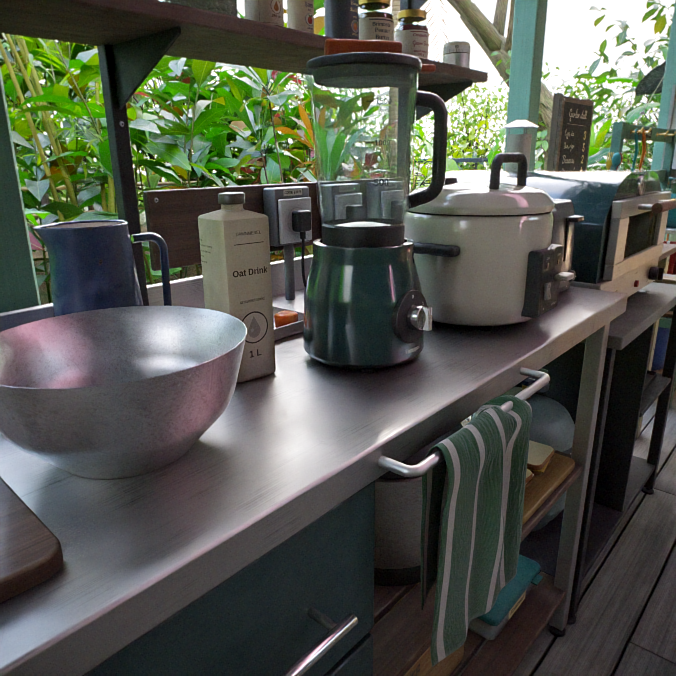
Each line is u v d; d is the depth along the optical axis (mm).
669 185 3259
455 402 678
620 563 1706
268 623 504
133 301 734
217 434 594
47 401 423
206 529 441
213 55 913
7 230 832
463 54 1231
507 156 884
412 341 762
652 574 1658
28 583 377
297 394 693
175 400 461
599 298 1145
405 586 934
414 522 903
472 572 672
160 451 487
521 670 1353
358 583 607
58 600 370
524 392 728
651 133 3000
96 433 443
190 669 442
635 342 1607
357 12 1008
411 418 626
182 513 461
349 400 674
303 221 1079
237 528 443
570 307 1079
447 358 812
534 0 1932
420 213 910
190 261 988
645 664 1362
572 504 1333
